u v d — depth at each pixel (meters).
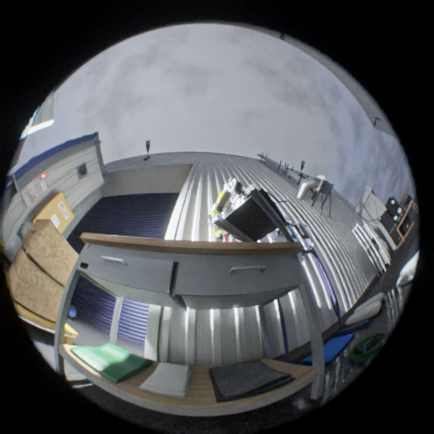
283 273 0.421
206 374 0.307
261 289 0.375
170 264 0.427
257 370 0.247
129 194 4.389
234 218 0.448
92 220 3.053
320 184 1.971
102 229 2.821
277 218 0.411
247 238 0.501
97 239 0.425
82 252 0.392
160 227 3.083
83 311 1.109
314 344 0.189
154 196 4.276
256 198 0.353
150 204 3.869
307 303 0.328
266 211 0.388
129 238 0.457
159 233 2.925
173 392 0.114
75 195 1.442
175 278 0.418
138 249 0.467
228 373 0.281
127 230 2.896
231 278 0.406
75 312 0.718
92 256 0.384
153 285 0.358
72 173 1.181
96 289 1.576
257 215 0.439
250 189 0.339
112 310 1.401
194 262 0.444
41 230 0.234
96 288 1.600
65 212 1.058
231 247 0.471
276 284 0.387
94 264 0.359
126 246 0.454
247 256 0.497
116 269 0.372
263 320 0.659
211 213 0.941
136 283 0.351
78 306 1.120
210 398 0.105
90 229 2.737
